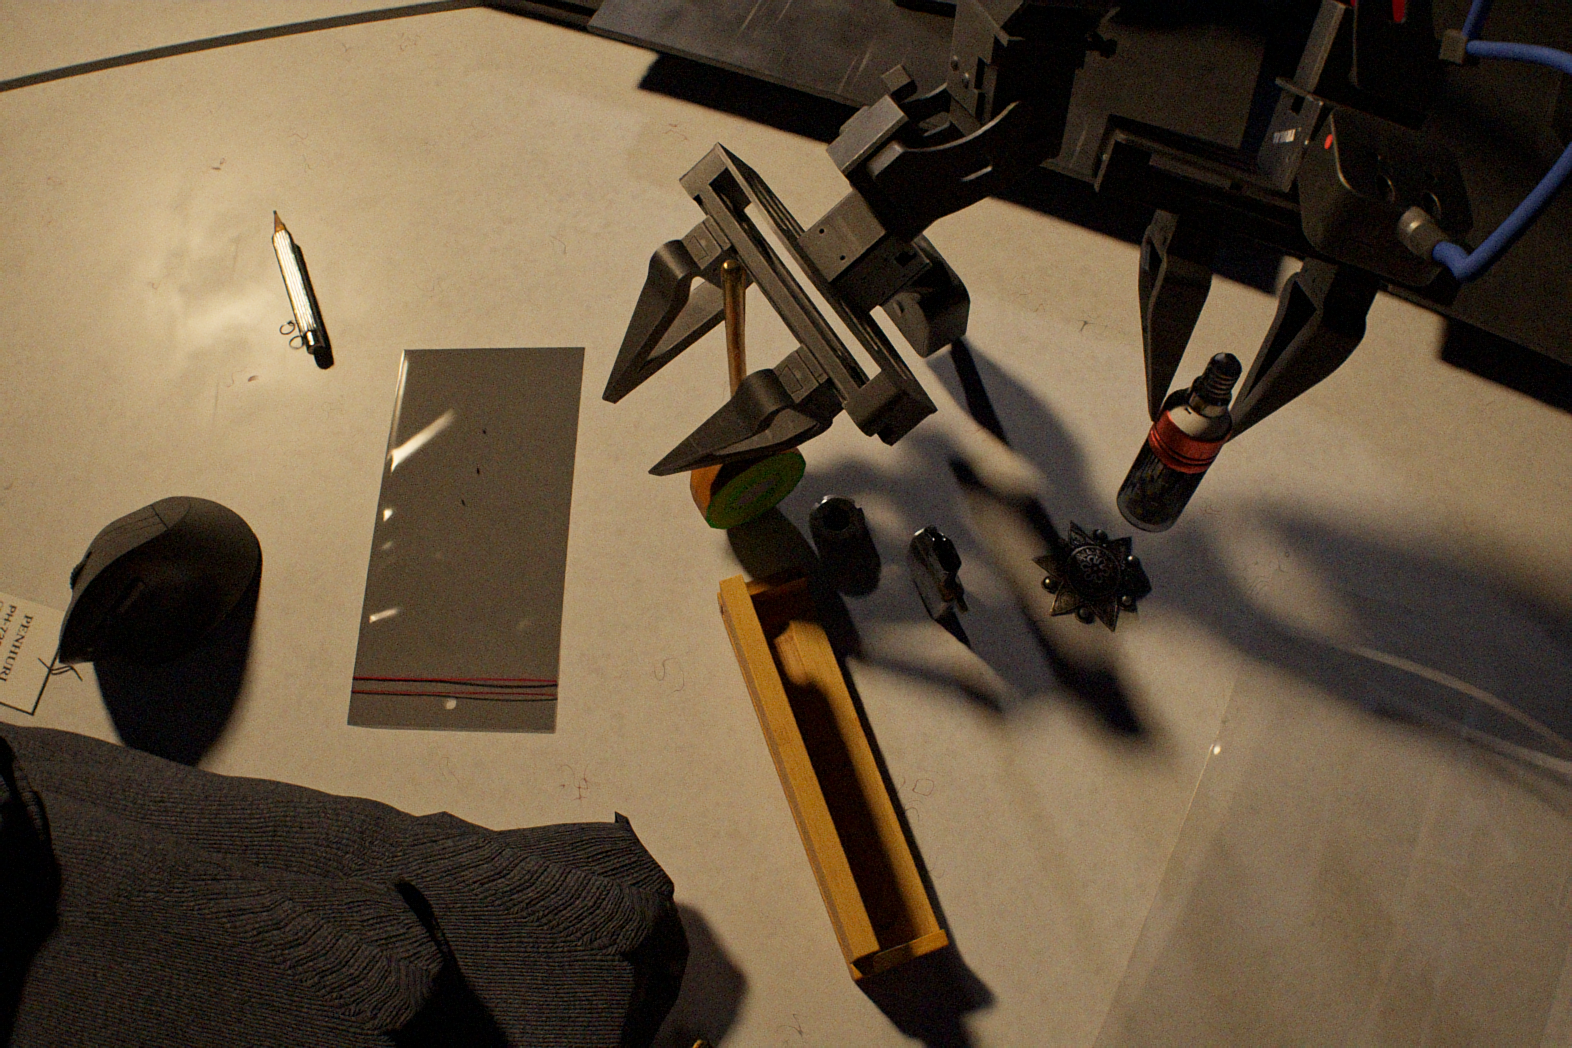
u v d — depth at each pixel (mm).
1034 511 578
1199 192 431
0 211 666
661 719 537
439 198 659
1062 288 630
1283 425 596
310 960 423
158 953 419
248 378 612
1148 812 518
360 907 437
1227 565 565
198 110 693
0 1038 401
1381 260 338
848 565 567
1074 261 638
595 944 458
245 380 612
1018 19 423
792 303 483
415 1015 420
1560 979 481
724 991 489
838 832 507
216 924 425
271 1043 413
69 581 565
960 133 498
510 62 701
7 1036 401
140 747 531
